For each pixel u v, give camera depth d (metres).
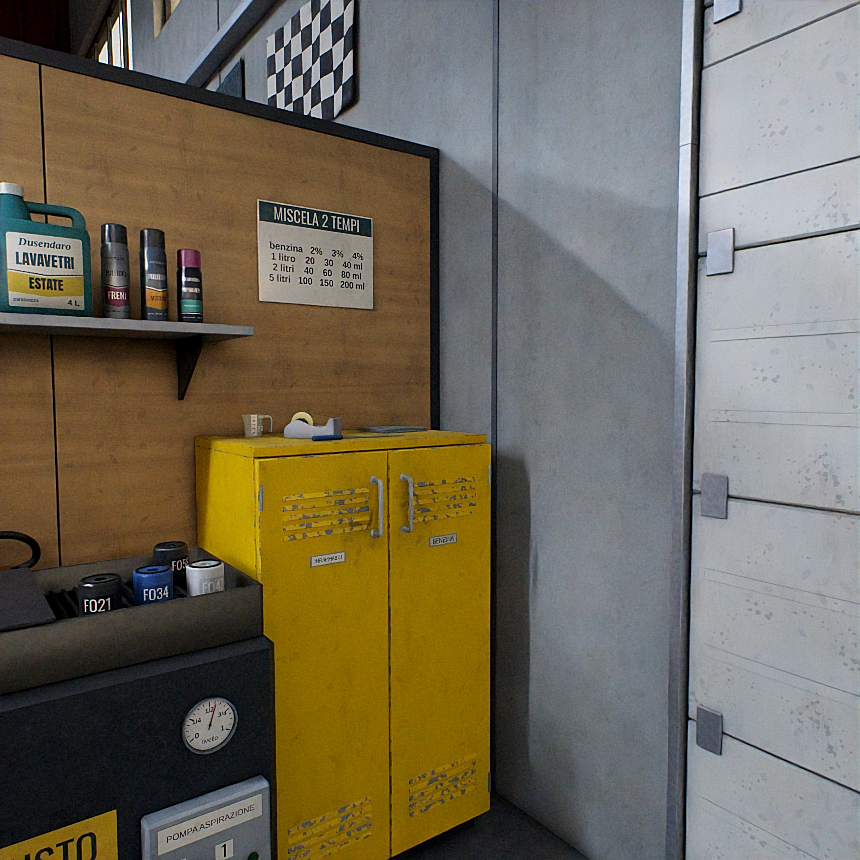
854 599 1.309
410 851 1.974
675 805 1.624
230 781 1.380
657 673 1.756
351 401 2.253
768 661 1.450
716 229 1.505
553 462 2.021
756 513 1.457
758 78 1.418
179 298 1.776
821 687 1.363
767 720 1.457
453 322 2.381
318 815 1.716
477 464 1.964
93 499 1.810
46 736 1.181
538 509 2.080
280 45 3.382
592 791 1.951
